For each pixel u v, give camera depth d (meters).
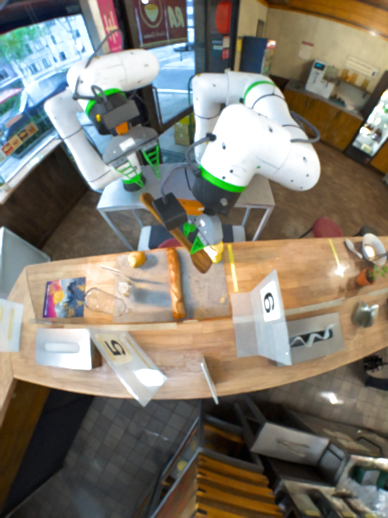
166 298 0.771
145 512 0.535
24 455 0.518
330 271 0.816
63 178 1.782
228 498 0.346
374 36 0.976
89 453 1.059
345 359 0.482
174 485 0.531
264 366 0.492
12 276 1.120
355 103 2.015
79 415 1.108
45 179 1.553
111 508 0.816
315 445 0.624
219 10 1.093
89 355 0.438
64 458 0.982
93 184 0.777
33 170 1.358
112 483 0.946
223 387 0.471
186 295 0.776
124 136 0.326
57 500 0.763
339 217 2.061
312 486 0.418
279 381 0.471
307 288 0.785
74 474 0.934
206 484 0.408
